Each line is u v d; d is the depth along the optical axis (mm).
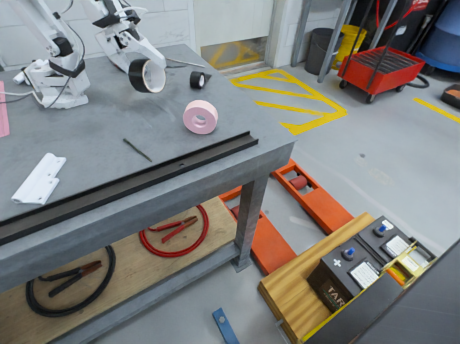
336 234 1090
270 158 515
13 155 442
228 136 511
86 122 521
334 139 1742
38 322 729
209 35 2065
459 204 1380
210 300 973
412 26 2415
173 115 554
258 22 2229
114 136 493
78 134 492
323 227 1185
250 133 522
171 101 595
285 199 1345
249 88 2206
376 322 135
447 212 1337
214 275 1041
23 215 347
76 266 848
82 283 810
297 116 1926
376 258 799
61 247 362
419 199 1392
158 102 589
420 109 2094
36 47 1433
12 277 349
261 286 953
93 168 430
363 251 821
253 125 542
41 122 513
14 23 1320
